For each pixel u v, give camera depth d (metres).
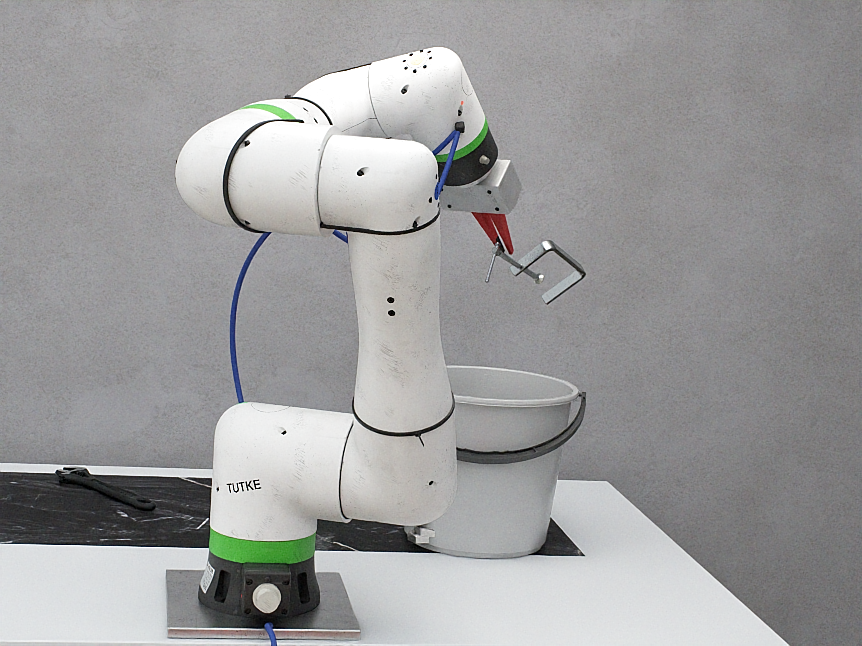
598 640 2.036
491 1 2.805
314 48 2.765
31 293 2.746
